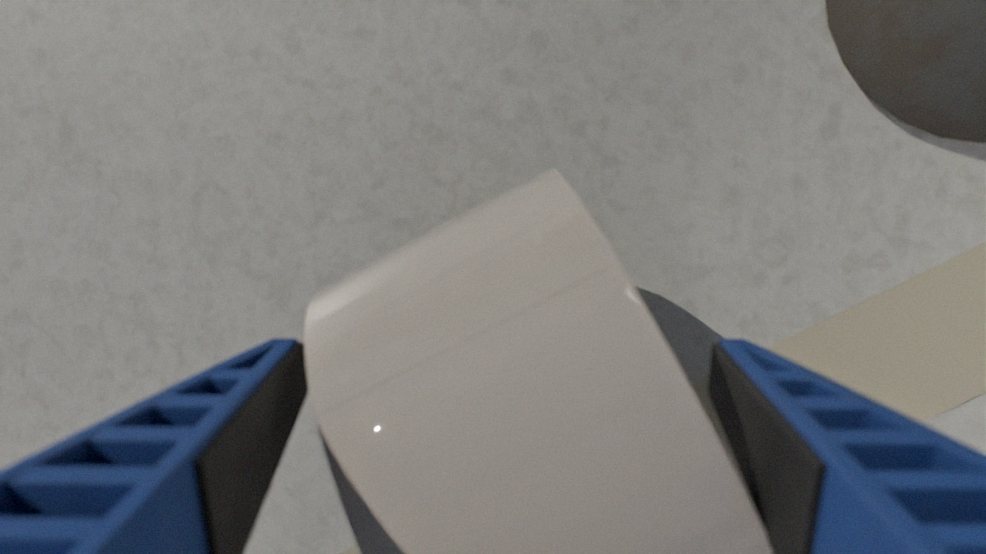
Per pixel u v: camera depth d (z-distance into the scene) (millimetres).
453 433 99
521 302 104
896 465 83
